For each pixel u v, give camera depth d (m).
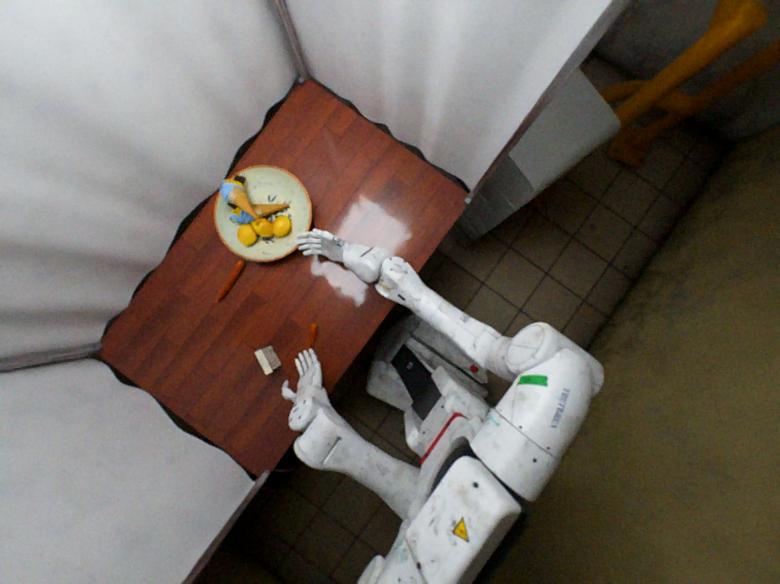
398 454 1.713
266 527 1.698
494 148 0.714
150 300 0.930
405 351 1.185
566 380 0.348
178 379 0.921
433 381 0.799
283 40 0.832
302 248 0.824
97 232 0.710
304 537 1.696
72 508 0.576
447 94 0.643
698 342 1.191
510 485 0.329
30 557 0.481
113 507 0.613
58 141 0.554
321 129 0.951
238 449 0.913
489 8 0.443
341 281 0.932
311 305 0.929
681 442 1.021
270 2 0.733
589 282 1.749
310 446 0.557
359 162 0.946
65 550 0.513
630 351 1.455
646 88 0.949
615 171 1.774
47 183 0.578
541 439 0.333
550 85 0.454
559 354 0.373
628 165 1.775
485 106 0.622
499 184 1.022
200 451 0.872
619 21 1.610
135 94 0.599
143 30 0.557
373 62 0.714
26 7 0.420
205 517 0.717
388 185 0.943
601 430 1.317
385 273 0.710
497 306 1.744
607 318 1.741
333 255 0.814
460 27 0.494
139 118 0.630
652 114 1.786
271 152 0.948
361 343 0.925
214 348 0.925
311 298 0.930
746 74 1.176
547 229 1.761
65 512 0.564
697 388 1.086
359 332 0.926
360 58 0.720
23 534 0.505
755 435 0.869
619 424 1.261
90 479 0.642
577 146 0.886
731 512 0.812
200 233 0.938
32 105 0.492
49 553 0.498
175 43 0.609
